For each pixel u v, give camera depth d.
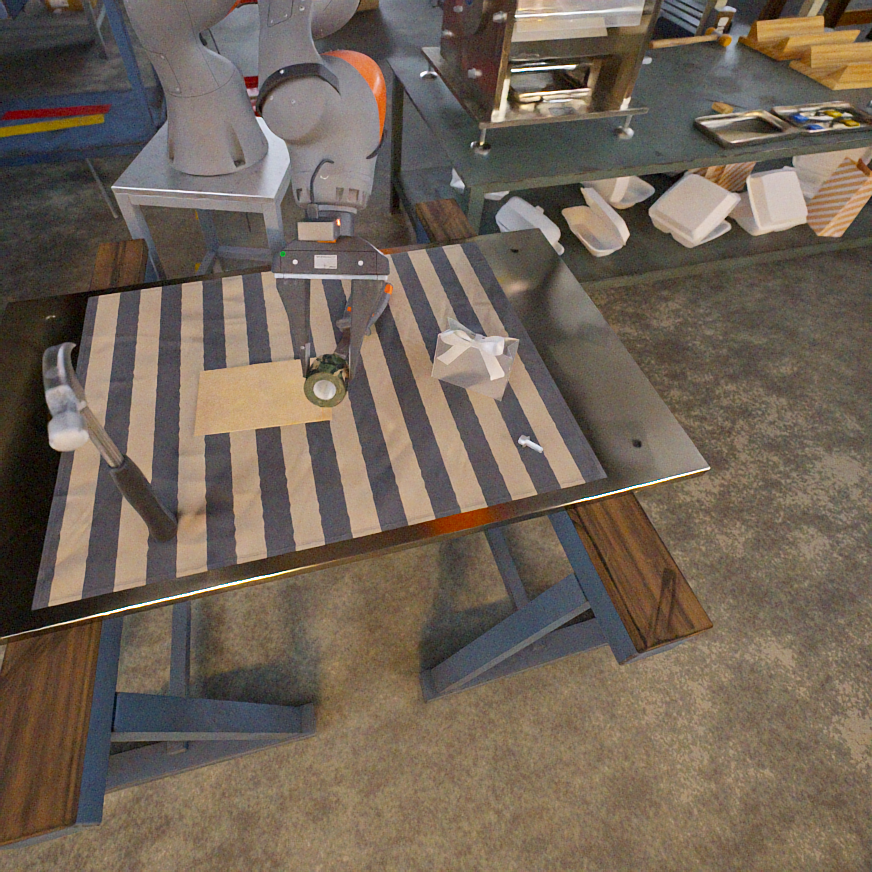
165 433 0.774
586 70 1.443
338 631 1.166
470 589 1.231
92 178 2.411
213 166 1.205
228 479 0.726
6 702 0.567
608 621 0.701
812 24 2.019
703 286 1.972
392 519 0.692
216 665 1.117
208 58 1.092
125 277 1.039
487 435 0.781
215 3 1.023
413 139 2.702
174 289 0.984
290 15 0.602
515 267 1.044
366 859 0.920
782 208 1.820
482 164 1.354
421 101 1.602
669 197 1.833
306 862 0.917
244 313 0.944
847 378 1.680
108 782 0.946
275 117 0.612
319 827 0.947
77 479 0.721
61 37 3.639
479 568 1.264
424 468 0.743
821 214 1.892
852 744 1.042
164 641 1.145
